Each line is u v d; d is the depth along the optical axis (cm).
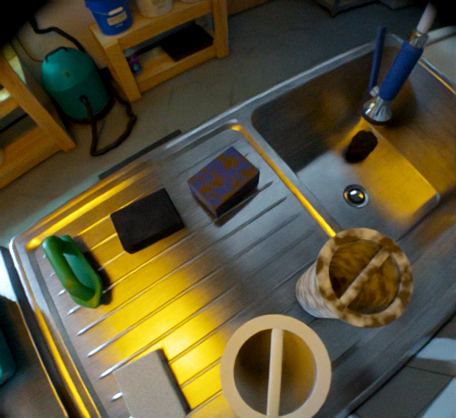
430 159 82.5
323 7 214.2
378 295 33.9
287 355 42.4
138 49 181.8
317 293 33.2
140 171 56.1
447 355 31.9
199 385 43.4
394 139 90.8
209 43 179.9
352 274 41.6
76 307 47.4
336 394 41.6
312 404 25.1
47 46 141.0
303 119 78.3
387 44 69.6
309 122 82.0
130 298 48.0
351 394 38.3
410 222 83.6
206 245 51.3
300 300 44.3
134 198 54.4
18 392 41.8
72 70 136.2
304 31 201.5
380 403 33.3
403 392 31.9
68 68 134.4
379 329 45.2
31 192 156.7
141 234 48.2
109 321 46.8
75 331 46.2
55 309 47.4
